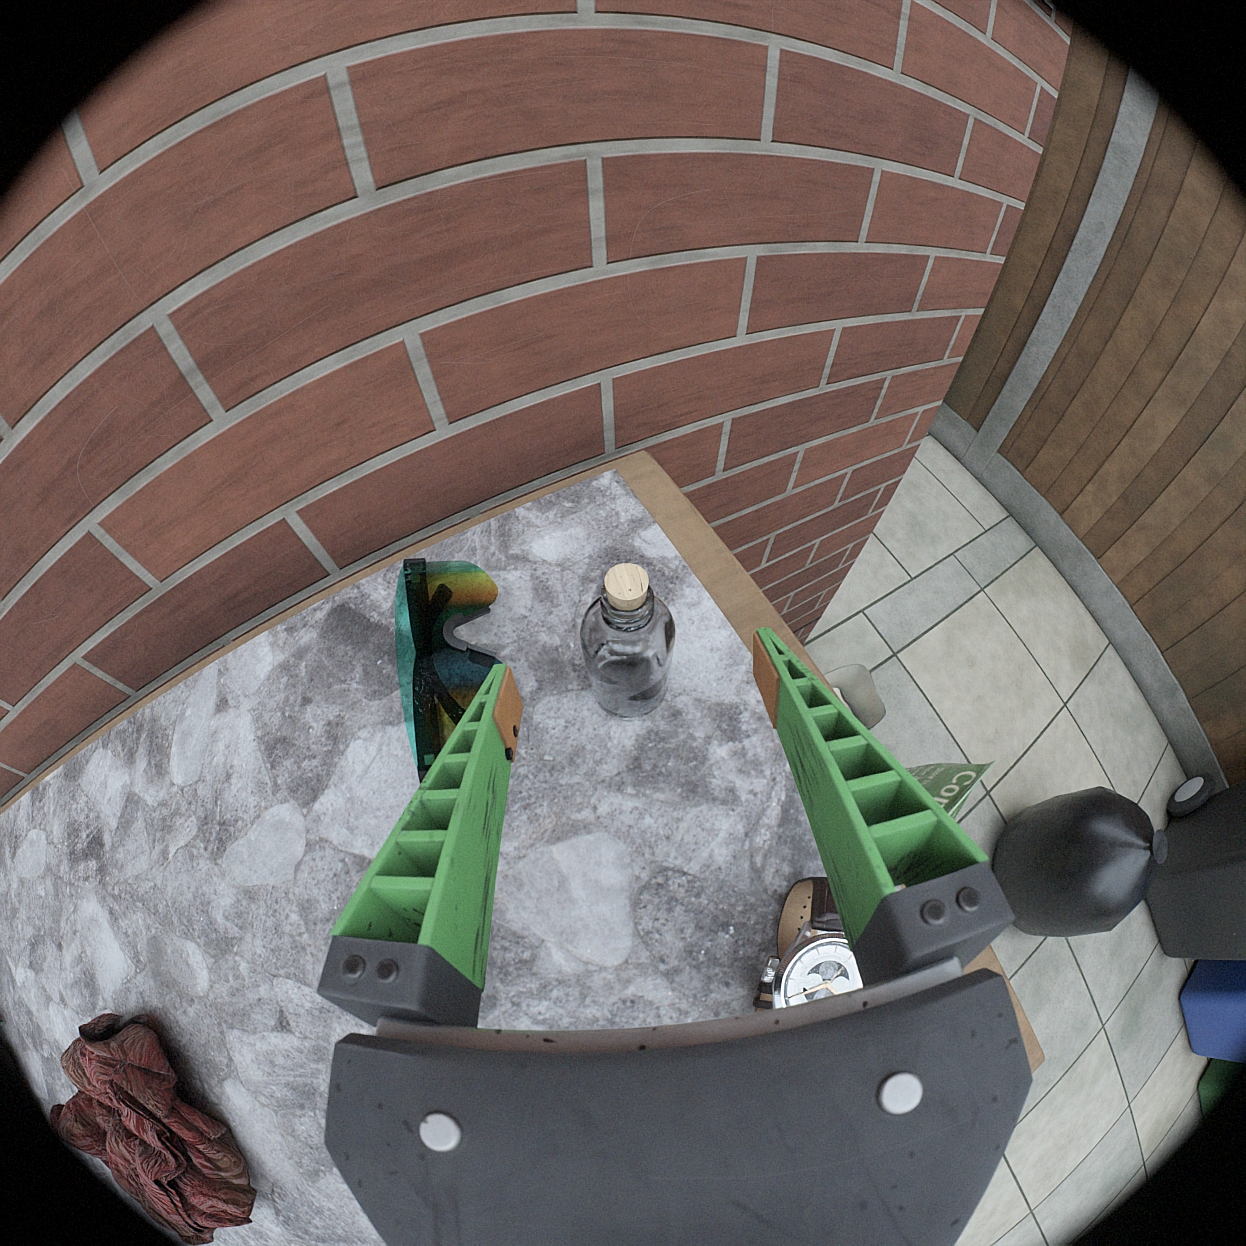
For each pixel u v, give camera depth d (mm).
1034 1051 143
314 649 274
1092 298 744
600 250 223
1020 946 788
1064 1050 608
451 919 78
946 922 57
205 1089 133
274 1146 123
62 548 162
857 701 839
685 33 118
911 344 408
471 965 80
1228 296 339
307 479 249
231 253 128
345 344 199
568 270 226
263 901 200
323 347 194
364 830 223
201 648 290
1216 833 570
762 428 424
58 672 206
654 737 246
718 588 288
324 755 242
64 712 229
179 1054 141
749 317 308
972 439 1435
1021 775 997
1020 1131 513
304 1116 139
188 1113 104
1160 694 991
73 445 133
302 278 159
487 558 301
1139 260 537
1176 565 841
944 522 1390
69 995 134
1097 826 615
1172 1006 543
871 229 267
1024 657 1155
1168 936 632
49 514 143
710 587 288
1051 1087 560
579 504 320
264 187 113
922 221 270
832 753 96
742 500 511
